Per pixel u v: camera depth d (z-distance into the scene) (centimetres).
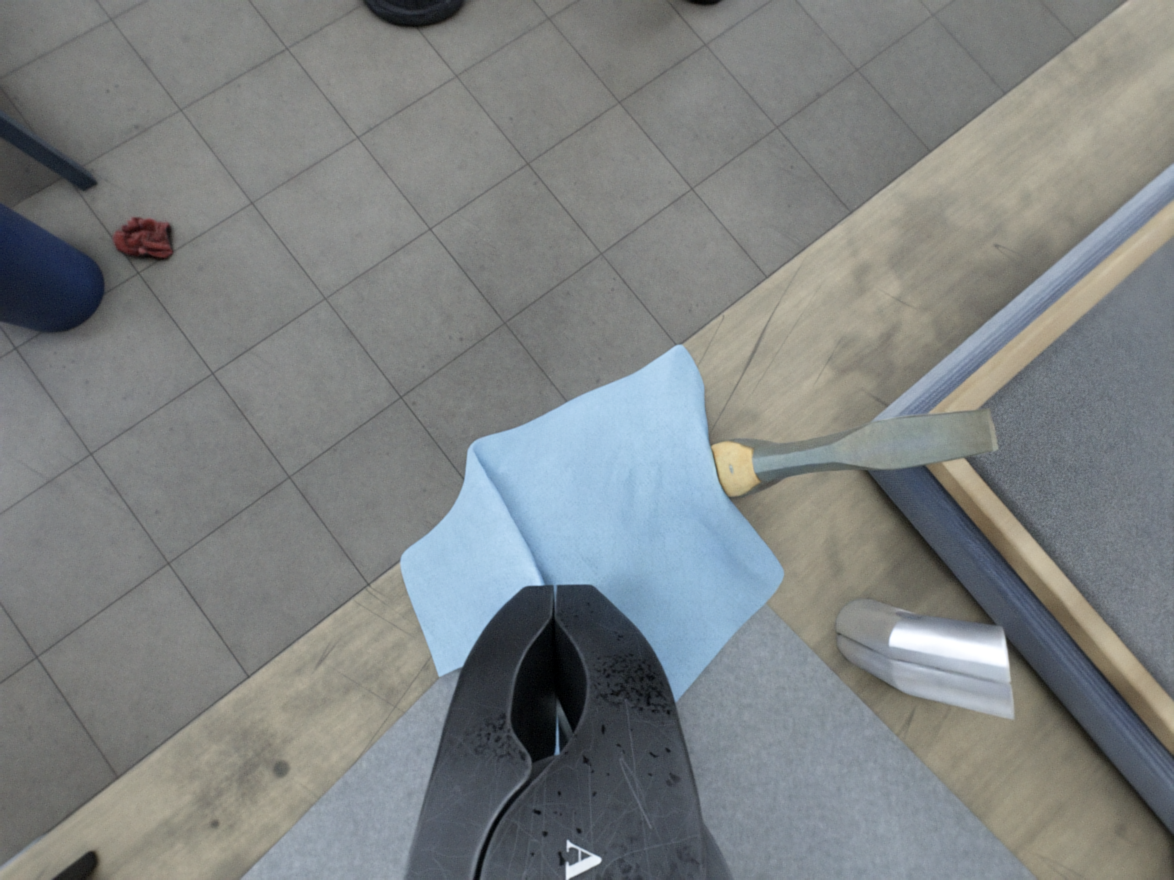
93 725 99.4
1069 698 25.1
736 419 27.9
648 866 8.8
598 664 13.3
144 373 109.4
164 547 104.8
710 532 24.8
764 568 24.4
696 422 25.0
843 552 27.3
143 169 115.8
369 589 25.4
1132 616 21.8
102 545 104.1
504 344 115.8
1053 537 22.1
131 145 116.4
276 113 119.9
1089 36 33.2
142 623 102.5
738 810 24.9
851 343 29.0
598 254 120.5
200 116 118.5
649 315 119.2
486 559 22.1
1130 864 26.0
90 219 113.3
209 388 109.9
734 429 27.8
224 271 113.7
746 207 124.9
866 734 25.8
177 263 113.3
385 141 120.8
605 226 121.6
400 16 123.4
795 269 29.4
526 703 14.3
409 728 24.4
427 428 111.9
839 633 26.7
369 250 116.7
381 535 108.1
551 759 11.9
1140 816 26.4
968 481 22.2
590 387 115.8
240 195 116.5
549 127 124.3
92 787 97.9
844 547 27.3
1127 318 23.8
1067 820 26.1
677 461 25.3
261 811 23.7
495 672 13.0
